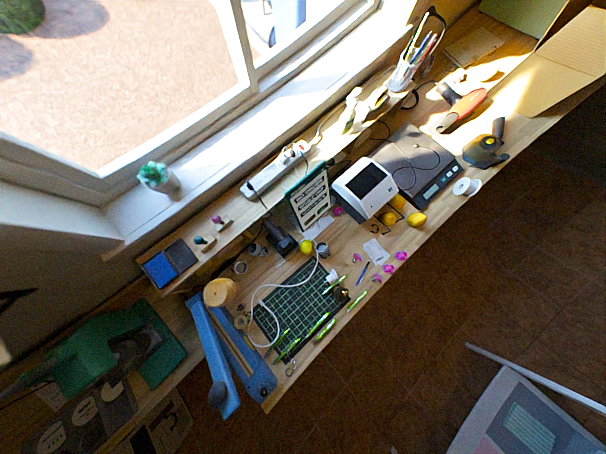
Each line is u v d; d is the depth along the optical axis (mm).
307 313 734
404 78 768
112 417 707
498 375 1256
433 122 960
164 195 605
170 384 726
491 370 1481
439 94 990
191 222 665
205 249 635
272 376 659
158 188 546
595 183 1845
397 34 772
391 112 955
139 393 722
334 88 714
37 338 689
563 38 791
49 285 544
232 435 1378
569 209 1788
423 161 856
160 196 604
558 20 810
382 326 1539
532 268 1662
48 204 467
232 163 635
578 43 782
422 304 1582
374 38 770
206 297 572
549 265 1669
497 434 1185
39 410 722
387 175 725
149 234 589
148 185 557
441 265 1663
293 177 710
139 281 750
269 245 804
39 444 699
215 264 784
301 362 695
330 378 1451
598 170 1874
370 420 1396
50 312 627
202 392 1435
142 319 756
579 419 1438
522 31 1065
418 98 970
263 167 721
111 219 585
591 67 799
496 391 1231
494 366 1487
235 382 1446
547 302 1600
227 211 676
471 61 1017
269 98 704
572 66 818
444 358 1491
